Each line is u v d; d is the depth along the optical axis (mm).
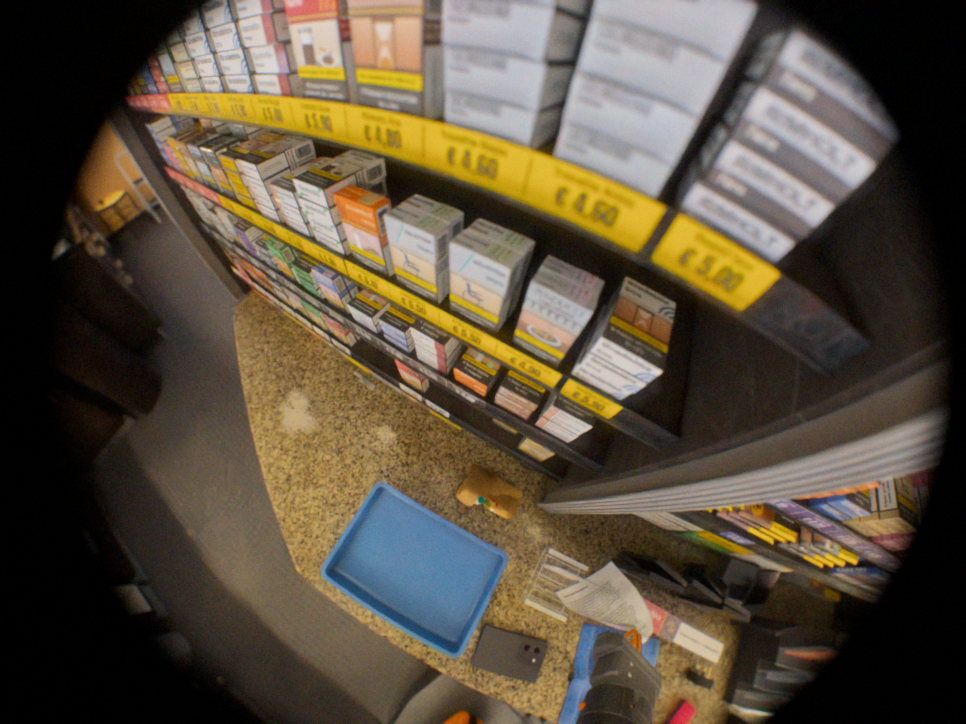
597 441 397
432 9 96
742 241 108
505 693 382
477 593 481
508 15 84
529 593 466
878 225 102
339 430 618
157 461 1074
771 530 294
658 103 88
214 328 1556
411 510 551
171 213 471
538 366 261
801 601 482
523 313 228
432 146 143
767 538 321
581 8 91
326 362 703
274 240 415
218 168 304
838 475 99
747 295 117
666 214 114
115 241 1788
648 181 114
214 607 815
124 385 1015
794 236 93
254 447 1243
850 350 101
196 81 183
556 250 360
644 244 131
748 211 98
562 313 206
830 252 139
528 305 218
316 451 584
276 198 287
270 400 625
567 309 200
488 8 84
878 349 89
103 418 913
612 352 212
